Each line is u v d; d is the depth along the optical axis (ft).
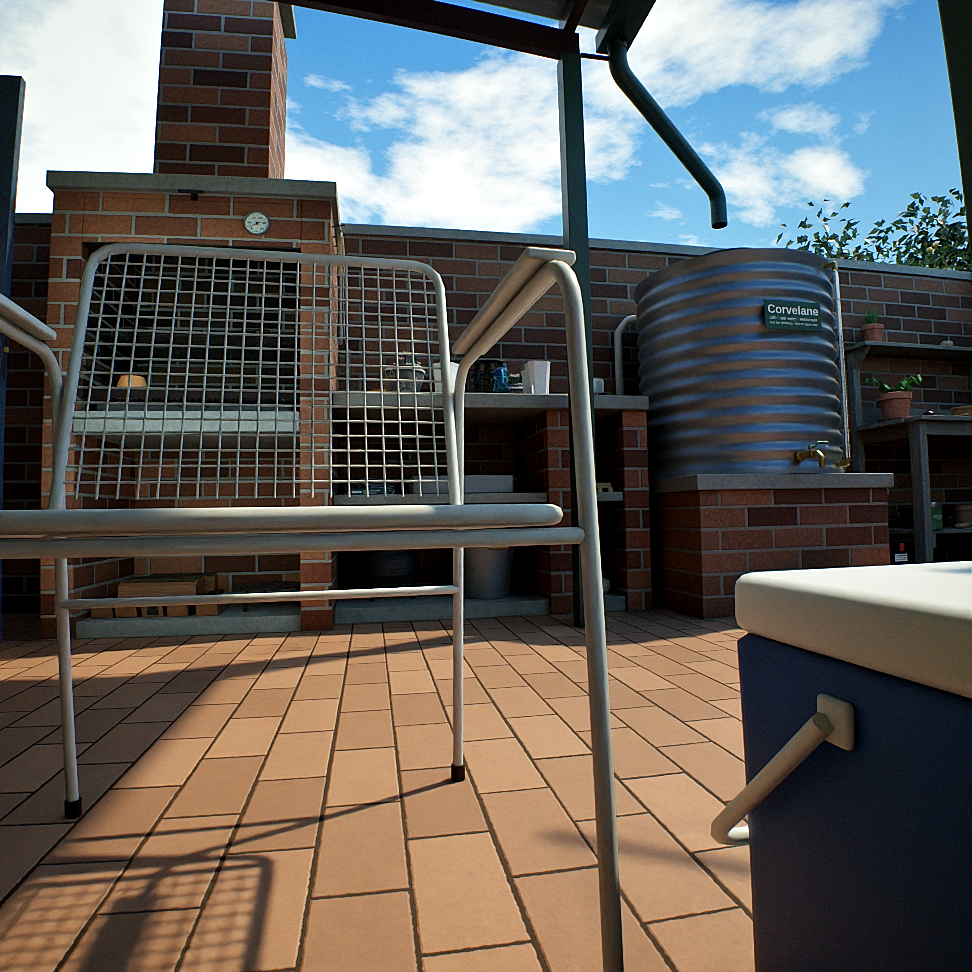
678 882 2.201
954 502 11.764
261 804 2.888
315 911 2.070
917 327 11.833
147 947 1.861
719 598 7.725
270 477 9.228
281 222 7.559
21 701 4.504
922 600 1.120
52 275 7.060
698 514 7.781
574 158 7.686
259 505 9.179
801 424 8.028
